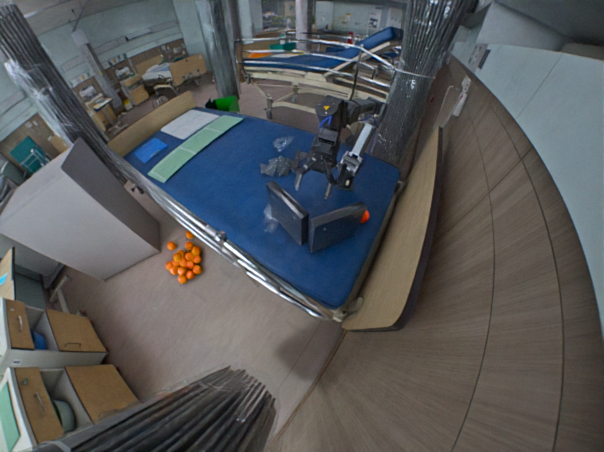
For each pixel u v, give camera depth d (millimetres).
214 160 1024
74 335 783
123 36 2395
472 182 445
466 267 336
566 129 109
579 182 91
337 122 431
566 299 95
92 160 824
